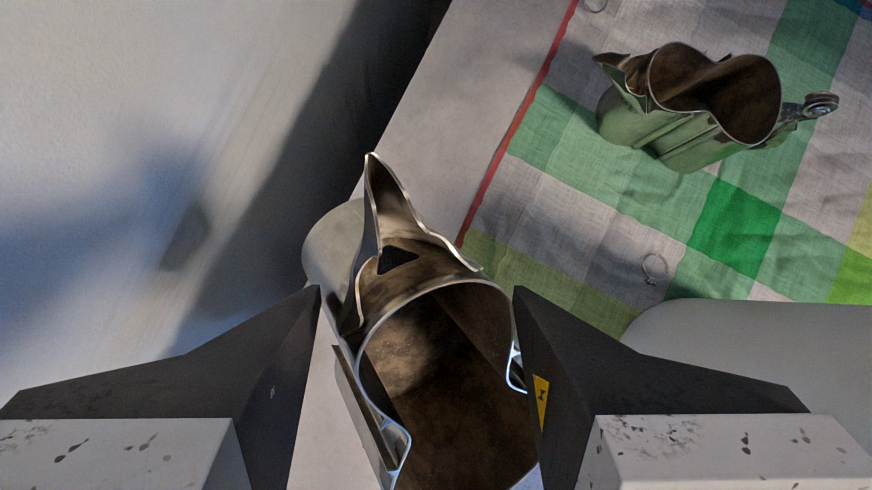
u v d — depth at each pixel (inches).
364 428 5.81
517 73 13.07
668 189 13.17
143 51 8.51
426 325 7.53
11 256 7.85
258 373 3.24
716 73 11.97
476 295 5.53
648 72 10.66
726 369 8.61
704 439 2.69
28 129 7.03
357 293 4.34
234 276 19.30
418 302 7.29
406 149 12.58
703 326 10.03
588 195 12.90
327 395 11.89
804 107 10.47
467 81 12.90
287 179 19.92
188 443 2.57
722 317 9.84
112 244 10.36
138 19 8.04
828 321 7.64
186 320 16.58
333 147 24.75
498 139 12.87
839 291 13.52
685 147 12.09
